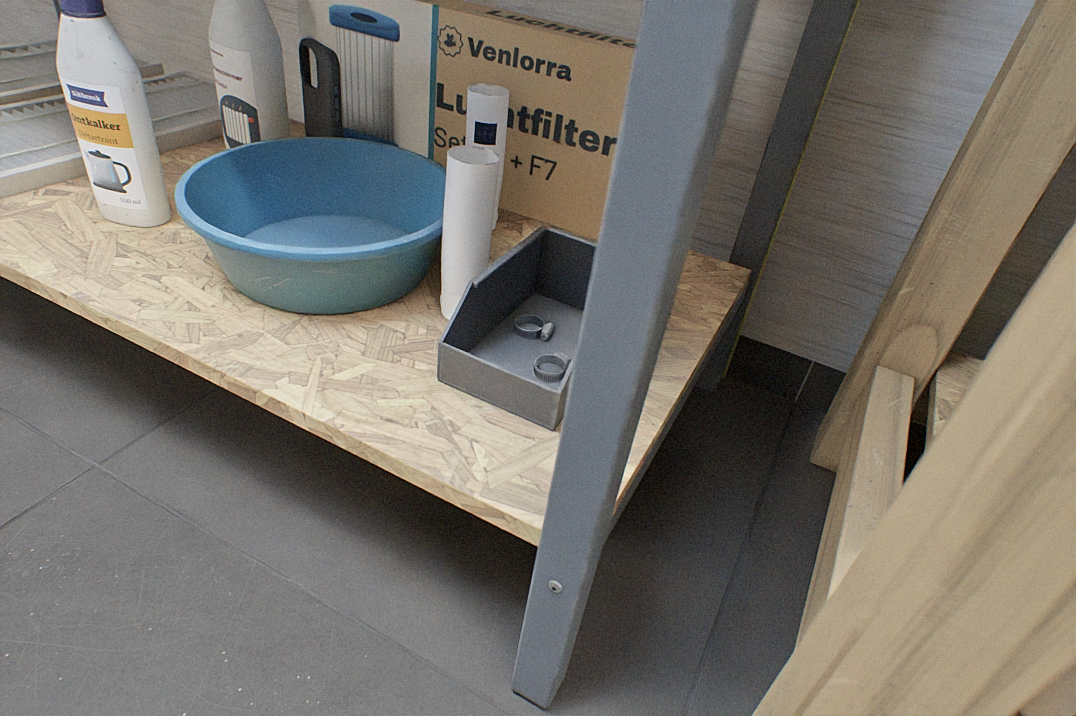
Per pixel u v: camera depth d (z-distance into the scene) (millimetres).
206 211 637
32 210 697
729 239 850
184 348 555
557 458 397
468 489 473
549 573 455
